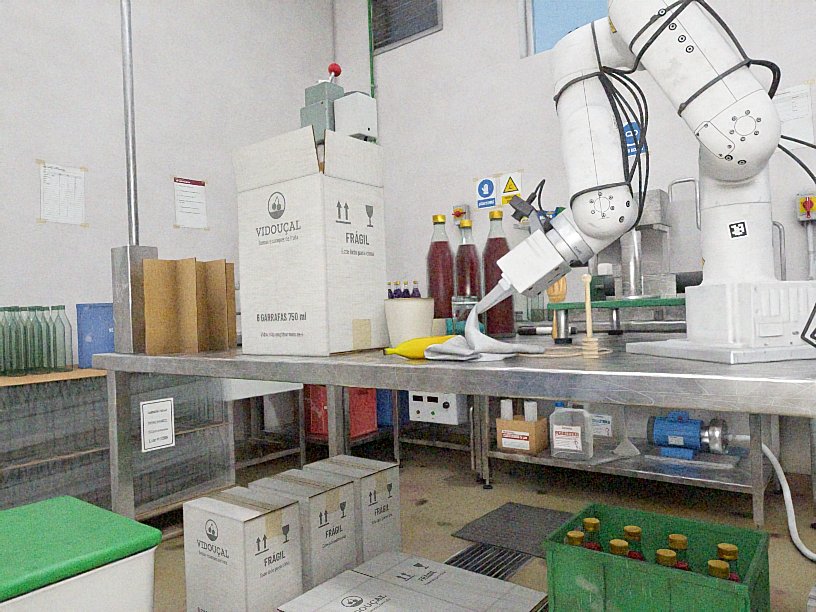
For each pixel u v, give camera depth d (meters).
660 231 3.035
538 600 1.258
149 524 2.738
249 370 0.985
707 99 0.645
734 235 0.720
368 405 3.646
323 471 1.657
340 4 4.608
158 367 1.163
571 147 0.756
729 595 0.938
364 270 1.050
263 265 1.073
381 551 1.621
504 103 3.746
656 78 0.679
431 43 4.084
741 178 0.718
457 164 3.973
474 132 3.886
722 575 0.970
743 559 1.145
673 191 3.139
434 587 1.334
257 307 1.086
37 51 2.958
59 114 3.030
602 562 1.058
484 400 3.075
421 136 4.152
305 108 1.483
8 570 0.871
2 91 2.830
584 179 0.747
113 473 1.333
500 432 3.092
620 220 0.741
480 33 3.843
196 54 3.674
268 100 4.113
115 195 3.244
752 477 2.329
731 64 0.639
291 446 3.453
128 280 1.289
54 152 3.005
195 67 3.665
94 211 3.152
